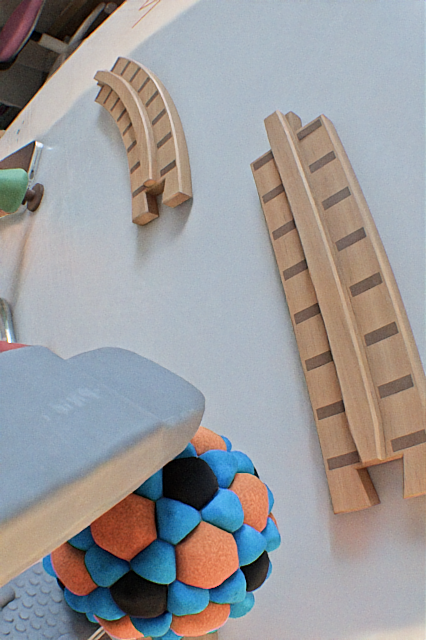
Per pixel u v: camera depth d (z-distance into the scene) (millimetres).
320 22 196
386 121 166
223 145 229
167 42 289
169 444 85
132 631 91
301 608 155
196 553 88
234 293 208
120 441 67
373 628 133
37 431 60
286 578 163
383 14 171
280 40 213
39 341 334
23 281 375
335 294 156
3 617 97
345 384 148
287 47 209
